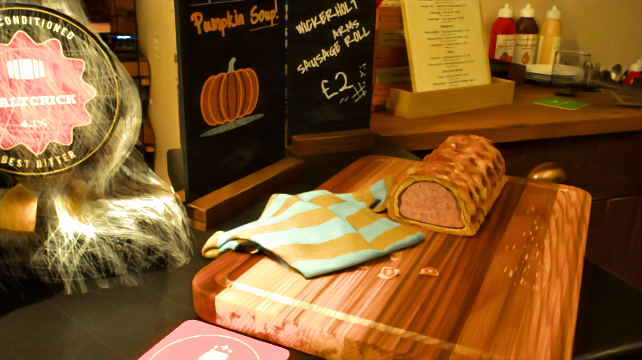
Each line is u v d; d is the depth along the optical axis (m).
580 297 0.517
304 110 0.884
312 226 0.527
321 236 0.517
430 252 0.534
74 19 0.480
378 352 0.403
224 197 0.646
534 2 1.706
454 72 1.223
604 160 1.270
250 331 0.448
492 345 0.404
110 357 0.423
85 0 2.164
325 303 0.449
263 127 0.728
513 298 0.463
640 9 1.851
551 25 1.607
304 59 0.858
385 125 1.100
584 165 1.255
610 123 1.213
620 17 1.834
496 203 0.650
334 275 0.490
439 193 0.568
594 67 1.863
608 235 1.353
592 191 1.289
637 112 1.258
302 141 0.869
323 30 0.855
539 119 1.176
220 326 0.462
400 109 1.168
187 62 0.588
